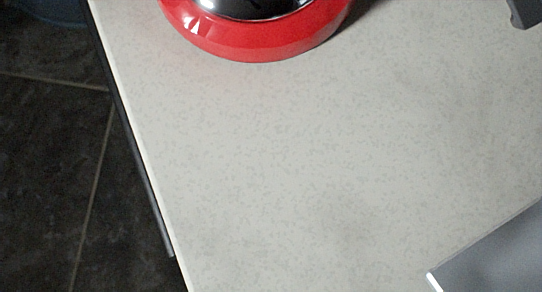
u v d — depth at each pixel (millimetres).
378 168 540
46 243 1470
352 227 533
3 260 1466
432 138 543
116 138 1506
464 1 562
